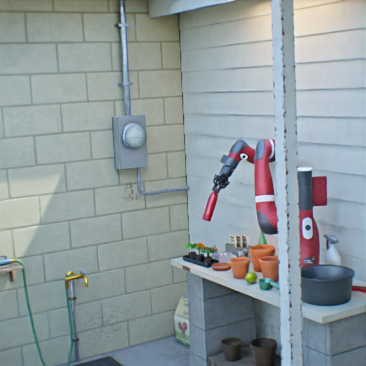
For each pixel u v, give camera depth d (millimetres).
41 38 4580
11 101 4514
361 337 3415
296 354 2654
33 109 4595
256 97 4409
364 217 3712
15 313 4658
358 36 3610
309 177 3651
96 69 4800
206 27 4810
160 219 5172
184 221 5282
